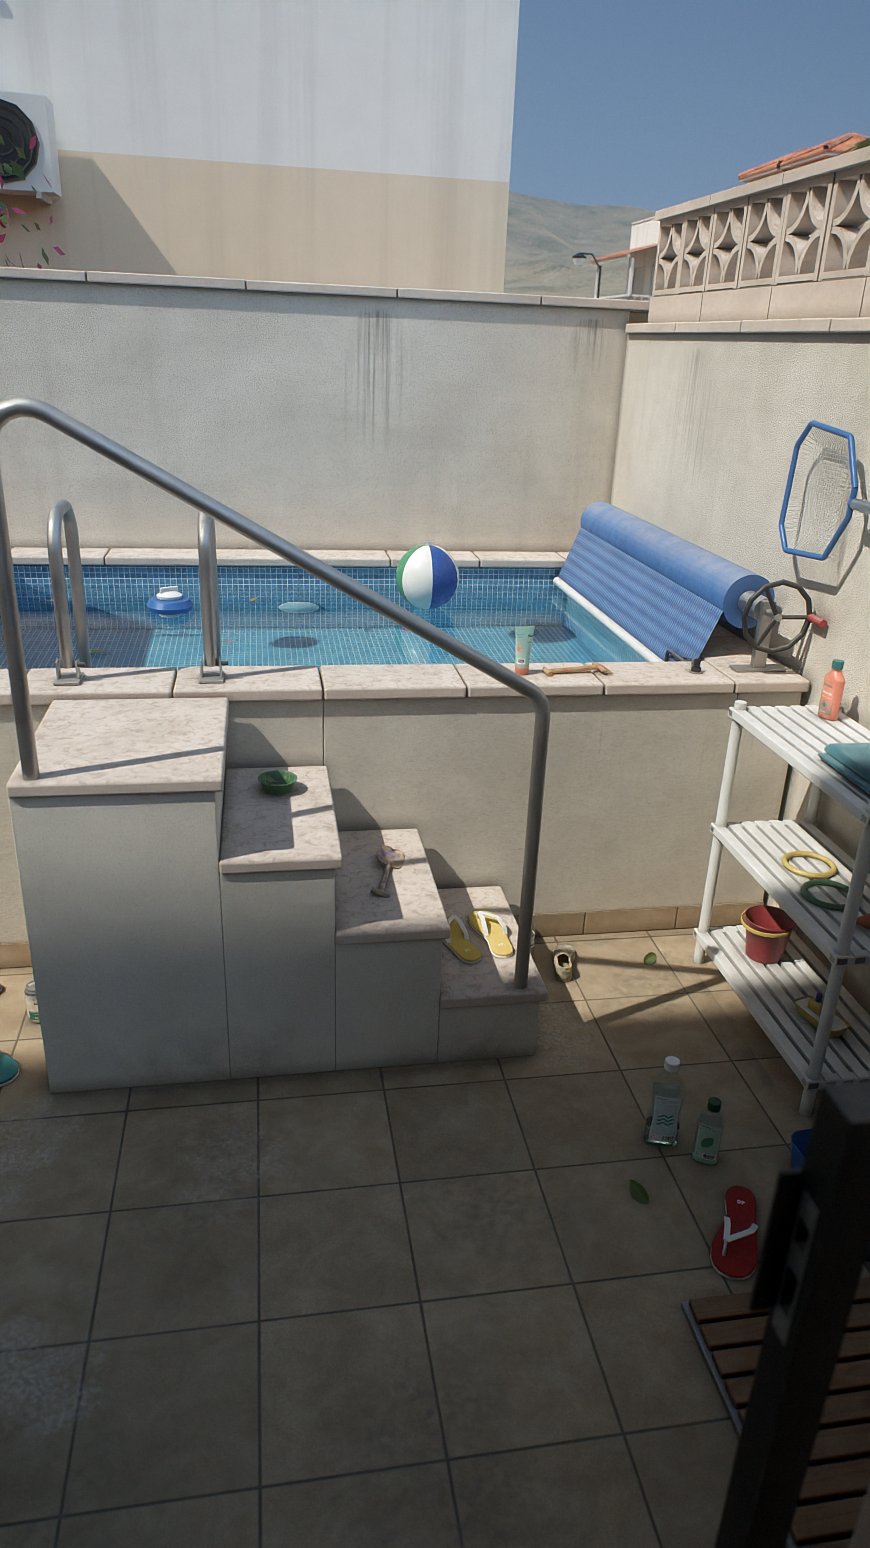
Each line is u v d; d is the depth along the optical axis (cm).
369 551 488.3
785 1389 99.5
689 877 345.9
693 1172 248.5
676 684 314.2
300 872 251.5
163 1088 268.4
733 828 312.8
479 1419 189.3
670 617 368.0
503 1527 172.1
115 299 432.3
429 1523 172.3
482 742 312.7
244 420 459.9
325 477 475.7
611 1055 288.5
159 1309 207.8
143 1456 180.6
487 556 488.9
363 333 453.9
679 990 319.3
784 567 337.8
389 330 455.3
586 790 325.6
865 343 289.1
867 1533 100.2
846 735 283.5
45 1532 168.6
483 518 495.9
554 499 498.1
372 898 276.6
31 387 440.1
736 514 370.6
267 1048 270.7
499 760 316.2
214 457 464.0
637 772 326.2
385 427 471.4
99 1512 171.7
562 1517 174.0
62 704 279.3
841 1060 273.6
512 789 321.0
